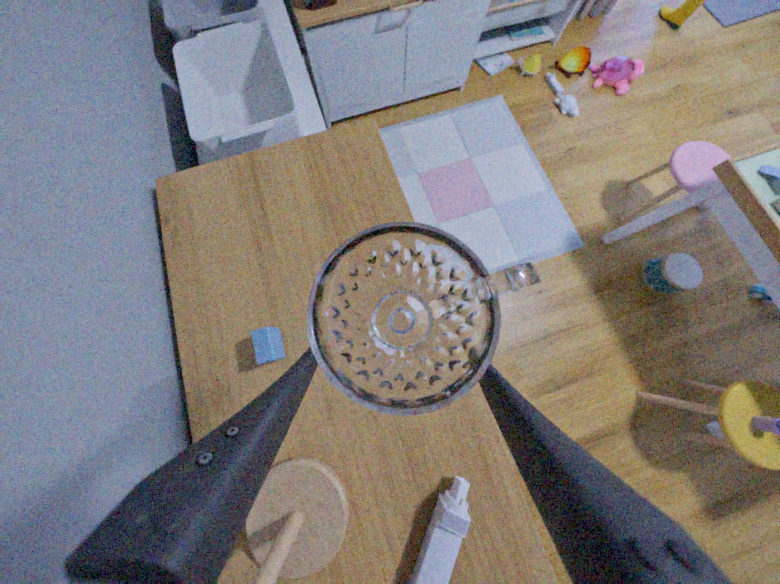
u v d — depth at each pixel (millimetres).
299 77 658
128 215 383
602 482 54
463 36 1129
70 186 311
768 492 970
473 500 322
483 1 1027
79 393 255
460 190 1267
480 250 1195
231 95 640
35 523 199
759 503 961
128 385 304
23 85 293
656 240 1210
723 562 920
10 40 294
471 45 1180
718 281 1163
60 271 272
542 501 61
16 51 297
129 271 355
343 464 332
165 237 407
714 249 1198
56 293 262
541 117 1376
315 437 340
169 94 612
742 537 937
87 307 287
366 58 1087
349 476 329
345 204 418
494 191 1265
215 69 584
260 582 213
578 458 60
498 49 1429
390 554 310
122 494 262
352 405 349
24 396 216
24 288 238
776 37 1507
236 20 541
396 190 424
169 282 390
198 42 533
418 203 1252
